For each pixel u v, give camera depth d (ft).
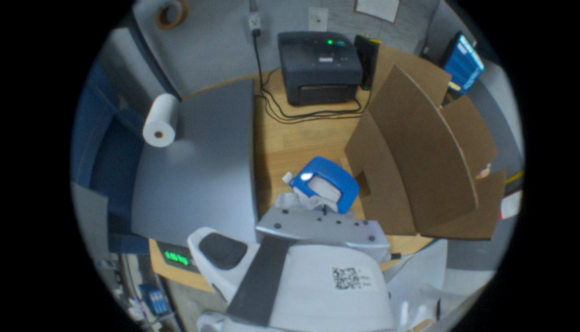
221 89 1.004
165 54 0.814
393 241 0.738
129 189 0.878
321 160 0.778
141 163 0.730
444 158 0.221
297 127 1.134
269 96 1.312
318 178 0.892
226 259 0.171
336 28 1.120
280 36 0.862
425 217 0.313
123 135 0.802
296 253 0.191
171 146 0.779
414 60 0.381
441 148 0.227
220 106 0.904
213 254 0.174
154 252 0.642
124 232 0.584
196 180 0.669
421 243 0.689
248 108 0.873
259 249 0.178
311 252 0.187
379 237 0.303
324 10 0.881
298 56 0.842
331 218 0.406
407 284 0.817
